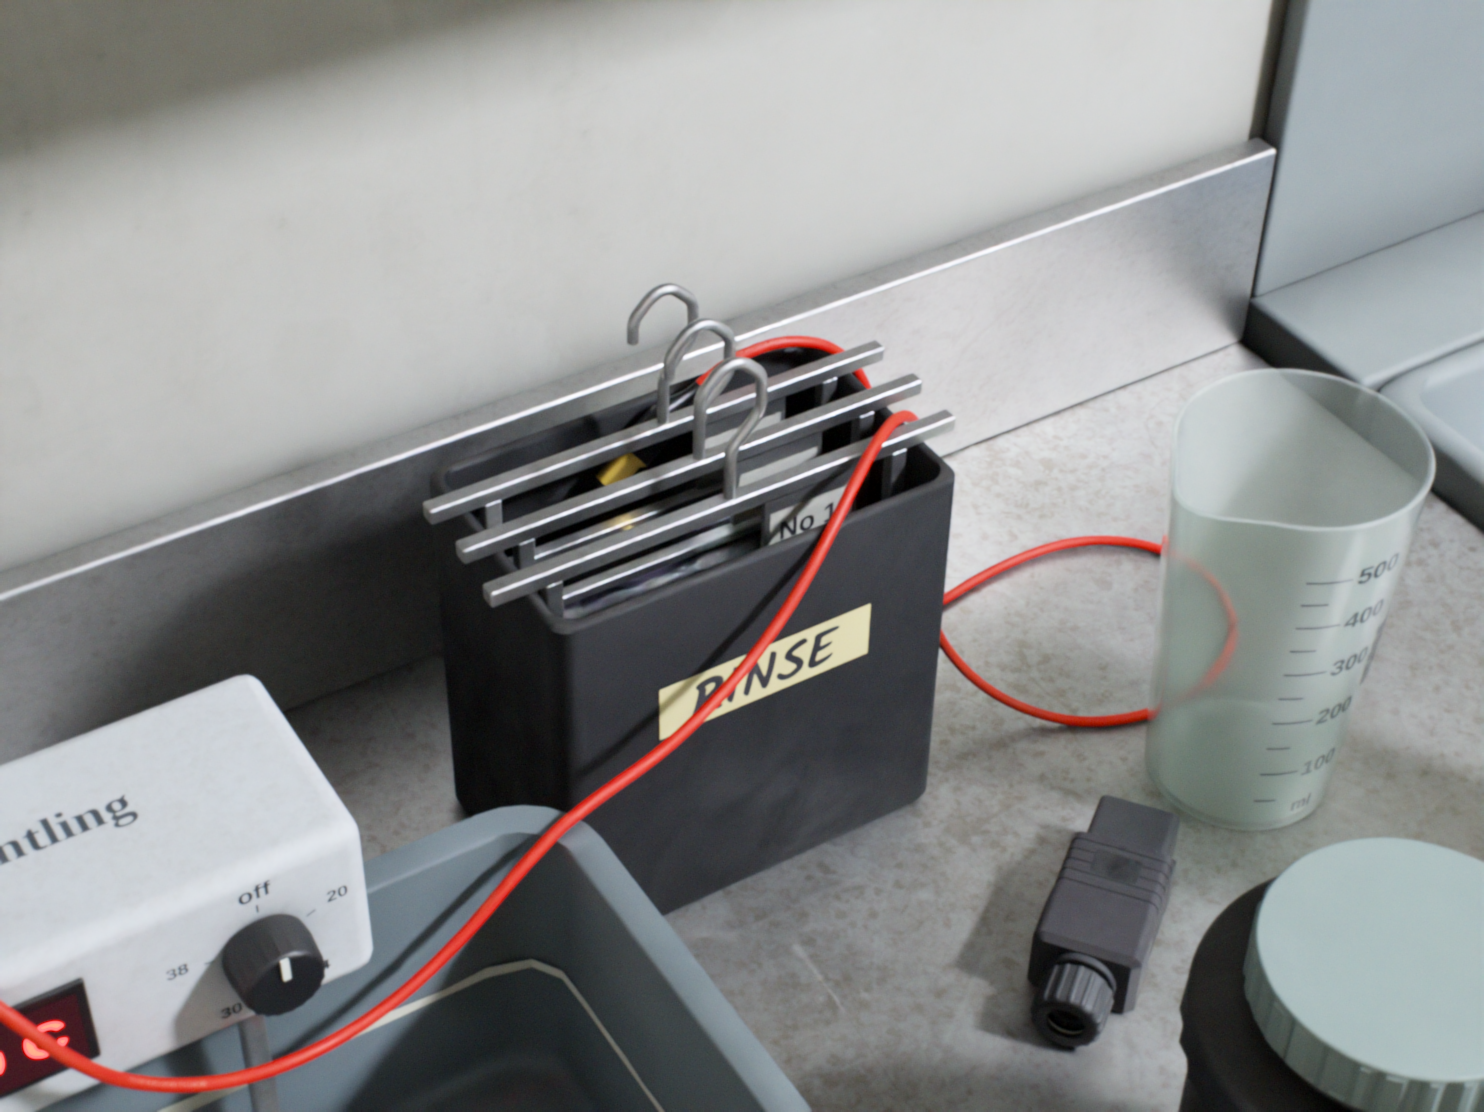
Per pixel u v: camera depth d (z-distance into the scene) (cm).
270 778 66.9
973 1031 83.0
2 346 79.7
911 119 95.7
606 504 79.2
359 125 82.2
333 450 89.6
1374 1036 64.1
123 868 64.4
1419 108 110.1
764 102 91.2
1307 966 65.8
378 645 94.2
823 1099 80.8
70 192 77.8
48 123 76.0
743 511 83.2
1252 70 104.9
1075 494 104.3
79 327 80.8
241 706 69.0
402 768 91.6
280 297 84.5
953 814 90.4
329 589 91.2
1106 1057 82.3
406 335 88.4
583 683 76.9
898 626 83.9
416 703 94.1
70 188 77.7
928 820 90.1
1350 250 113.4
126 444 84.5
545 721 78.6
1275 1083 65.9
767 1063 67.6
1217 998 68.1
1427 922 67.1
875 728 86.5
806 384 84.4
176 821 65.7
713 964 84.9
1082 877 84.5
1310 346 109.4
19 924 62.9
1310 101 105.7
